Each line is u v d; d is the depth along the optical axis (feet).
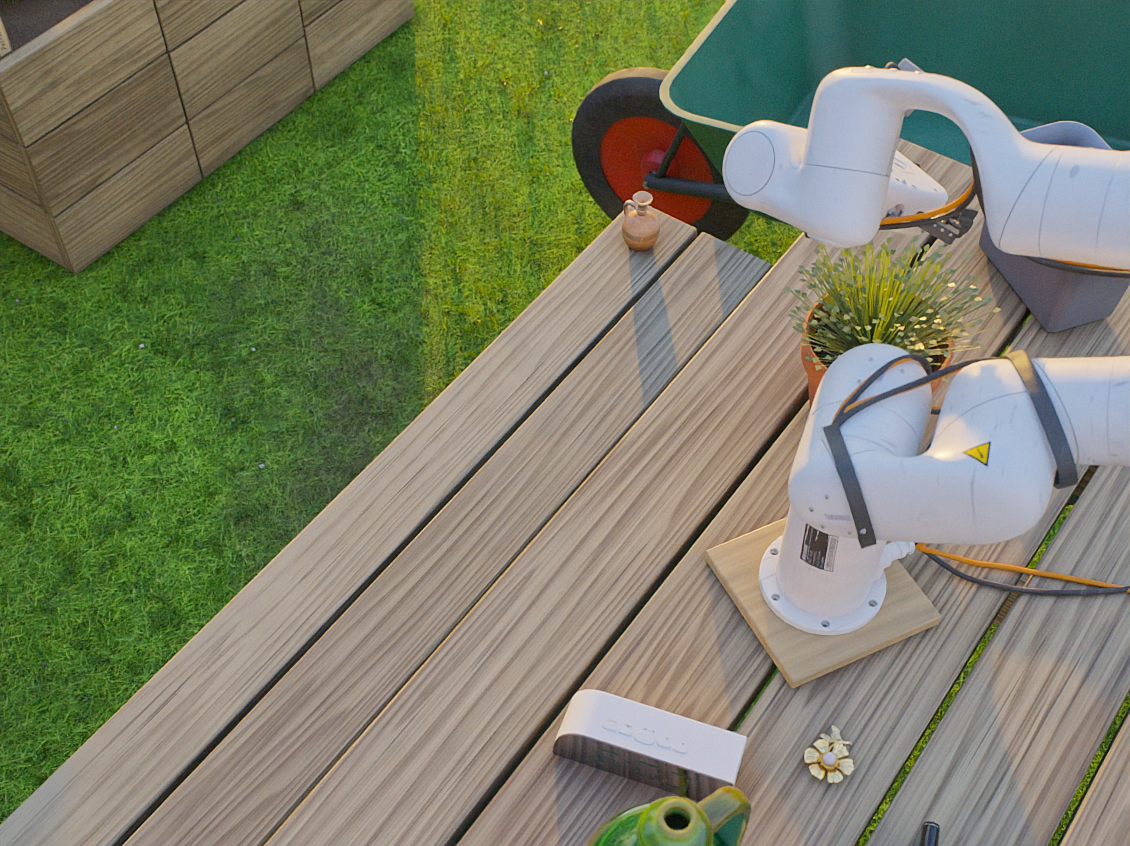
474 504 6.099
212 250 9.105
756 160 3.984
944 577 4.723
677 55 10.373
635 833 3.567
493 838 4.153
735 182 4.042
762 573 4.623
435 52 10.354
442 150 9.723
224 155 9.553
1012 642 4.578
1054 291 5.231
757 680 4.480
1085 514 4.887
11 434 8.181
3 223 9.047
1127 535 4.837
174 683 5.559
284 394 8.395
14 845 5.167
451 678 4.464
